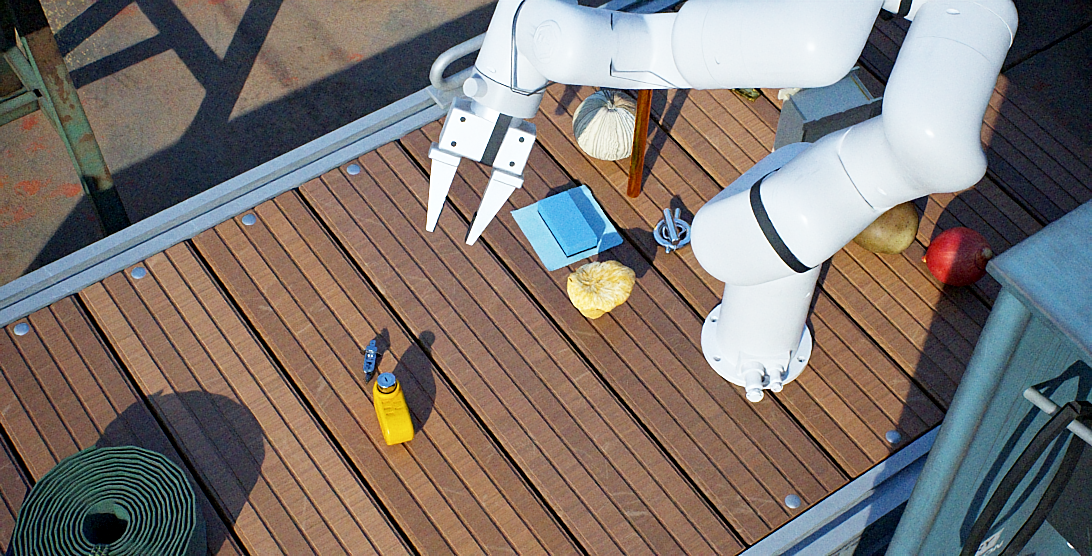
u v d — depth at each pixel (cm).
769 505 172.3
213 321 184.8
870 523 171.3
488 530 169.4
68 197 272.7
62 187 274.0
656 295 188.8
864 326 187.4
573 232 191.5
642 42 154.9
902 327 187.2
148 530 160.6
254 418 177.1
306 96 288.6
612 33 151.8
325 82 290.8
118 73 290.5
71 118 244.6
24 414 176.2
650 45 155.8
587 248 192.0
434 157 163.5
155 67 291.7
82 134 246.5
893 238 188.5
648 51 155.6
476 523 169.9
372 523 169.5
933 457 99.7
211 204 196.4
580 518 170.7
